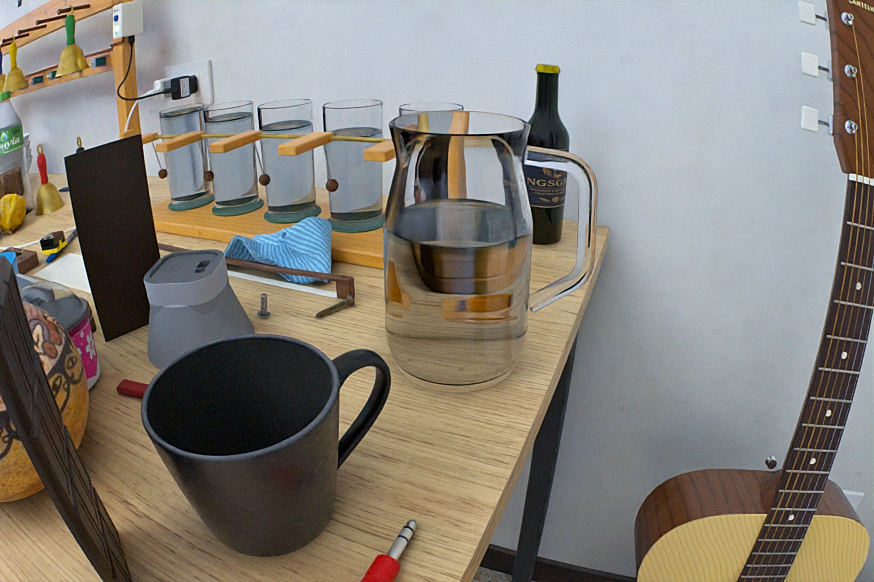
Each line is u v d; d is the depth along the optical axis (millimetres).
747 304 665
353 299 493
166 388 263
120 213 411
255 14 735
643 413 801
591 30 590
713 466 793
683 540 468
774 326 661
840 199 551
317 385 288
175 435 265
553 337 455
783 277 628
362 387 395
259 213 674
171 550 257
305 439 228
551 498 948
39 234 701
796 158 557
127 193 409
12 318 162
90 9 693
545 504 852
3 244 675
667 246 678
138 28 721
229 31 764
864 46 323
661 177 641
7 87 770
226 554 261
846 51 330
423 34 668
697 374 738
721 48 537
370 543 275
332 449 257
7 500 238
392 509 297
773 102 539
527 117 672
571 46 609
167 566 247
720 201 623
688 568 474
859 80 334
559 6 589
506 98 671
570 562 1011
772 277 635
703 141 599
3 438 220
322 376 281
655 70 583
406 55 690
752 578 454
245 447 313
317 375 286
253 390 304
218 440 300
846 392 392
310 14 706
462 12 636
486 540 296
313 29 716
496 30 632
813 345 646
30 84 884
